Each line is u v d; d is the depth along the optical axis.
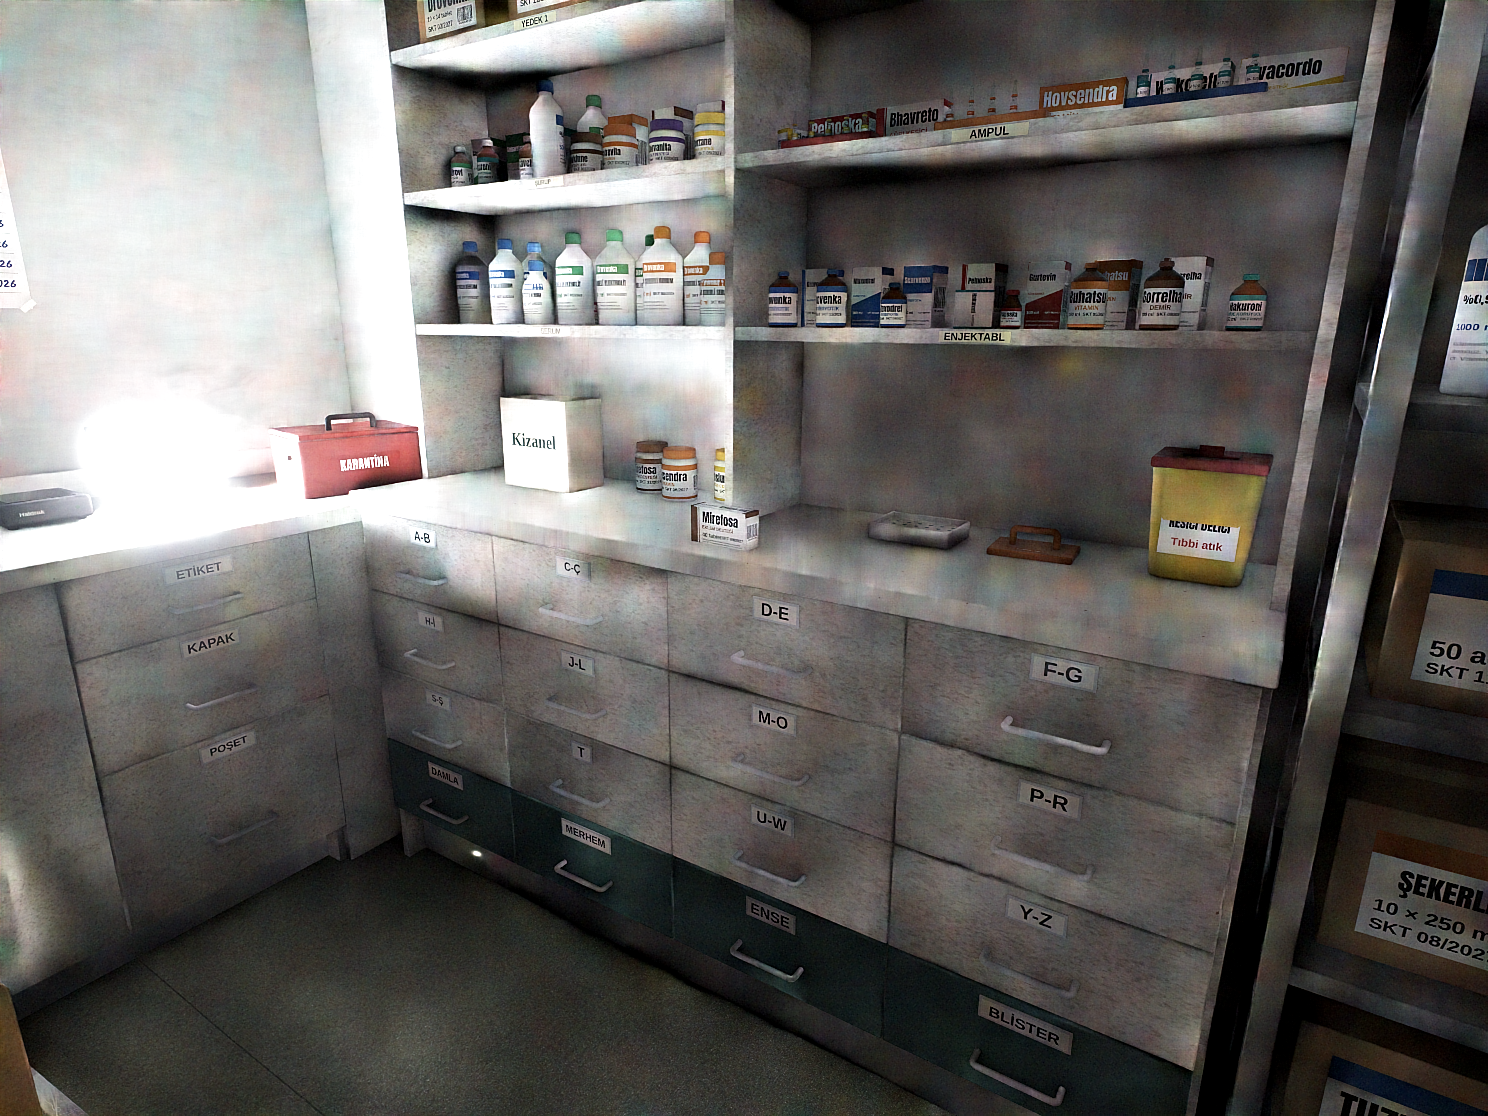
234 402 2.349
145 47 2.057
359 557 2.060
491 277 1.918
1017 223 1.455
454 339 2.067
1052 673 1.141
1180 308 1.212
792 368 1.699
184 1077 1.543
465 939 1.892
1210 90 1.102
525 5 1.658
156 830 1.760
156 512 1.921
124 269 2.088
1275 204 1.256
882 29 1.506
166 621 1.717
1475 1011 1.034
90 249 2.025
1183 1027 1.152
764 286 1.570
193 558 1.743
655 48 1.719
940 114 1.415
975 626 1.173
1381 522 0.953
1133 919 1.157
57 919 1.634
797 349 1.704
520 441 1.948
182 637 1.747
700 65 1.714
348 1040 1.624
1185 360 1.363
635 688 1.578
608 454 2.073
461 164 1.905
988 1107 1.437
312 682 2.003
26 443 1.978
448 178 1.987
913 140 1.271
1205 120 1.085
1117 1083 1.222
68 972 1.726
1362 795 1.092
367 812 2.186
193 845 1.828
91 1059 1.579
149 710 1.715
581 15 1.541
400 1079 1.541
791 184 1.596
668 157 1.591
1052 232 1.428
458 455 2.127
